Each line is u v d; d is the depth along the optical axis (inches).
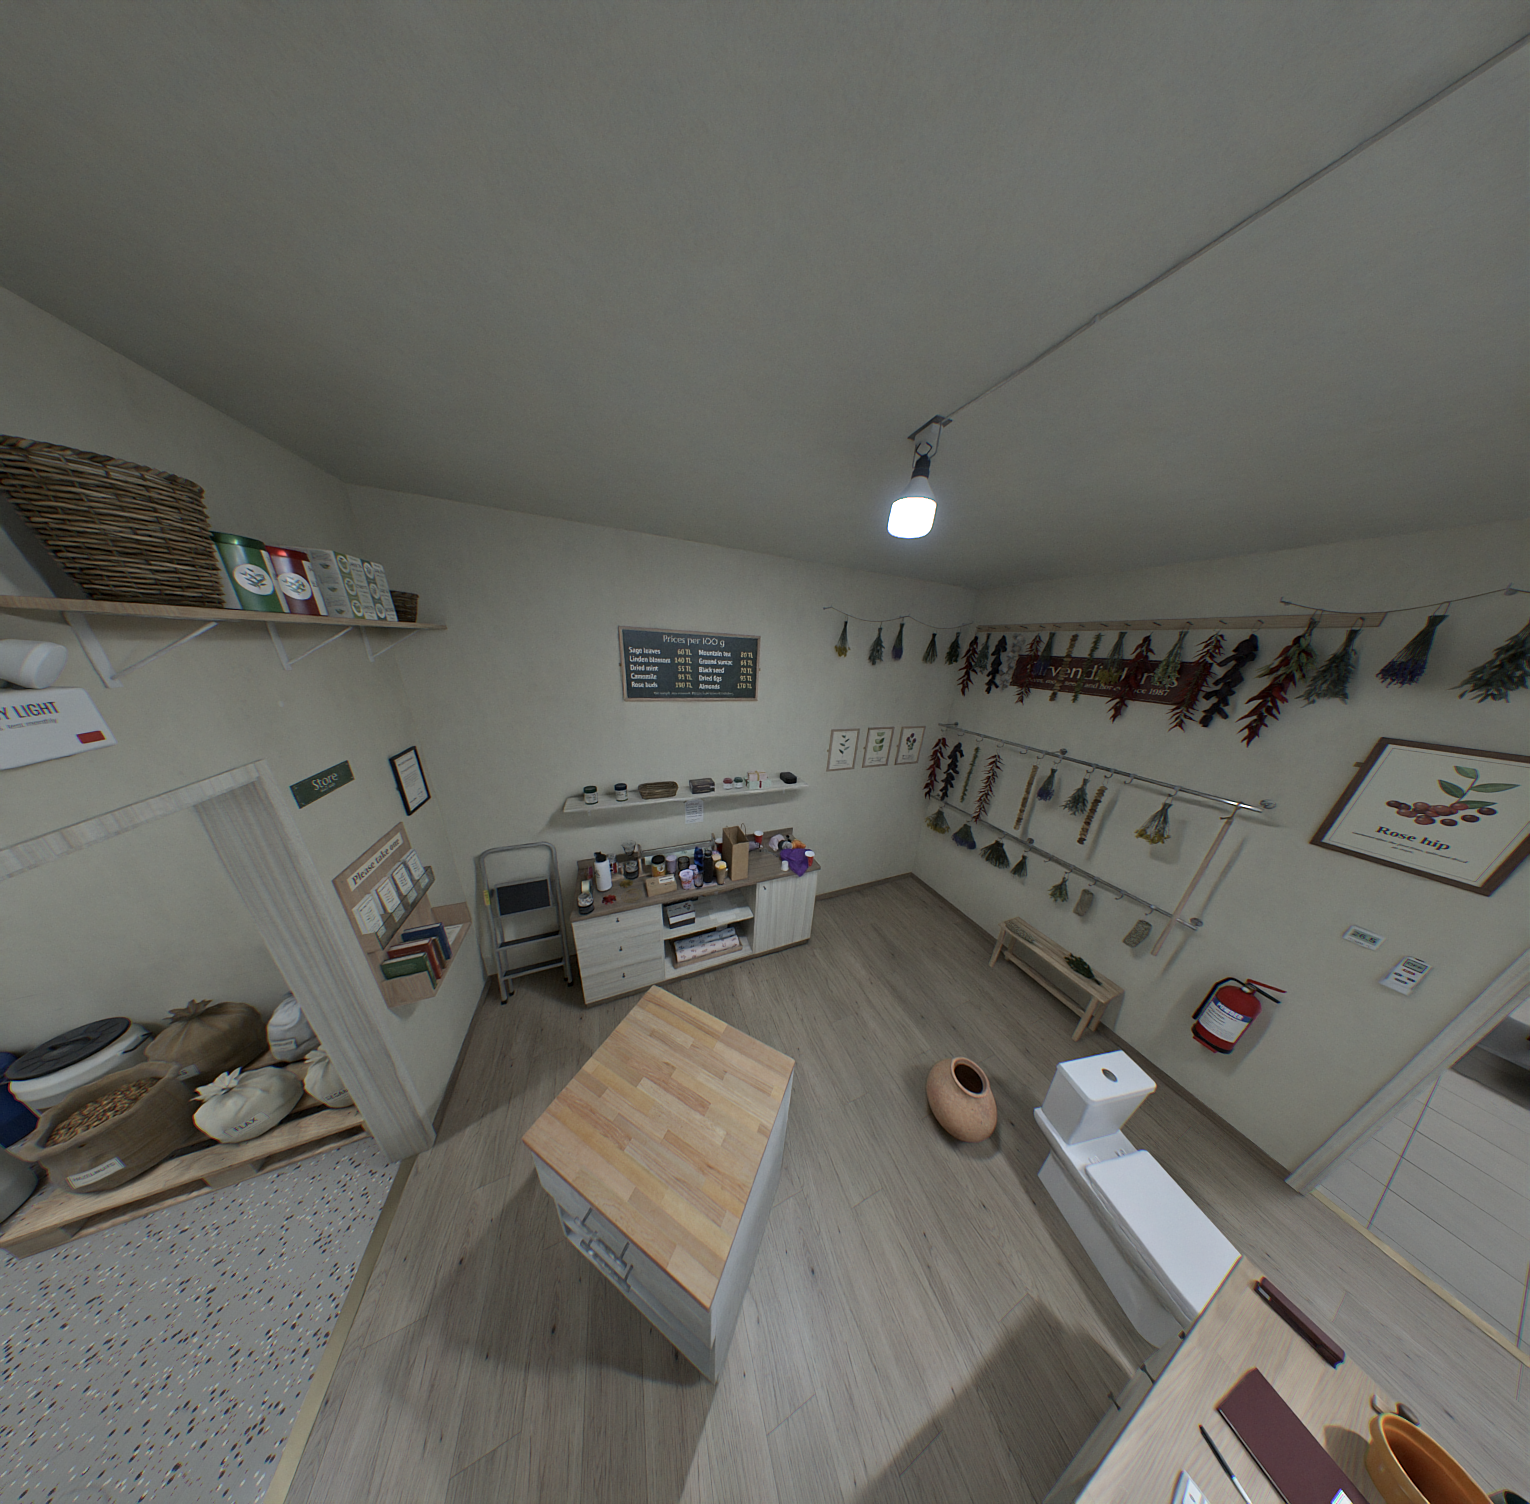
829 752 123.74
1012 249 21.17
